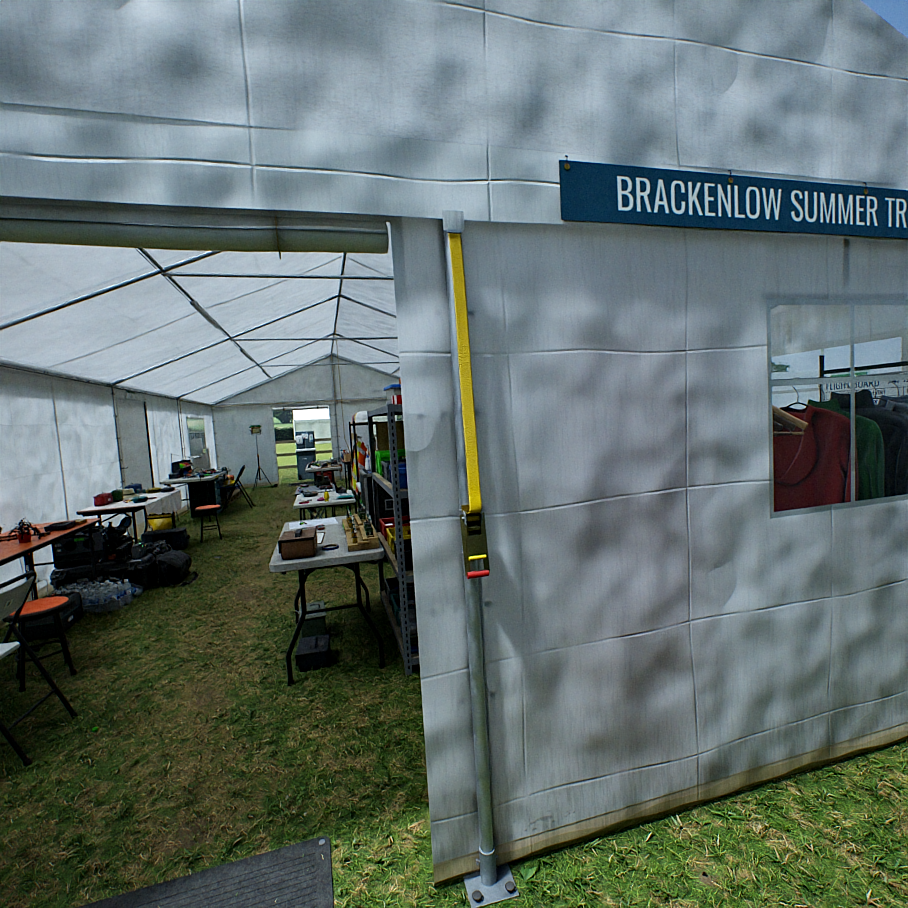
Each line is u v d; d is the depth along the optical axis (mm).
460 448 1412
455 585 1458
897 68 1753
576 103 1439
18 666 3035
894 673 1970
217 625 3689
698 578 1691
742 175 1604
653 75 1499
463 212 1369
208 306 5265
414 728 2308
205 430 11376
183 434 9539
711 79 1551
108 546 4669
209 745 2273
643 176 1499
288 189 1243
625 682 1635
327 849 1671
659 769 1691
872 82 1725
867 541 1890
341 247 1353
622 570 1610
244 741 2287
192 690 2772
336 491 5491
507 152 1390
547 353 1501
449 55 1335
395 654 3058
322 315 8112
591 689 1601
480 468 1460
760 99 1603
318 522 3634
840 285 1786
